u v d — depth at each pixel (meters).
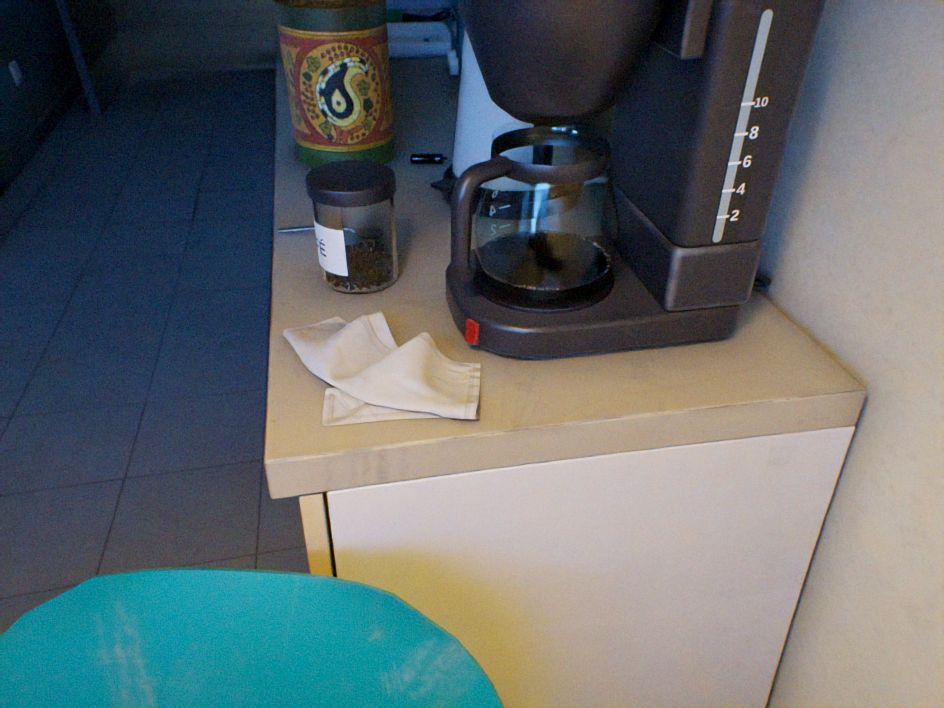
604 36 0.540
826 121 0.680
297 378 0.652
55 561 1.647
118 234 2.966
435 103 1.336
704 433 0.633
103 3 4.506
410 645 0.571
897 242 0.612
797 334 0.710
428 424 0.599
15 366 2.236
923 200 0.585
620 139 0.722
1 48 3.506
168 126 4.044
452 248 0.632
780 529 0.717
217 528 1.711
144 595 0.588
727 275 0.653
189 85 4.683
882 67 0.614
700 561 0.722
